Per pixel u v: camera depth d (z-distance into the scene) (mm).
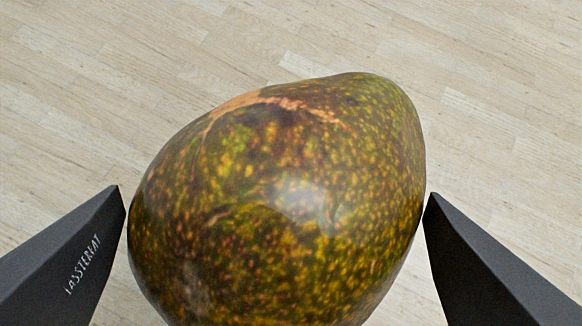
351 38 316
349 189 81
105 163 267
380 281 86
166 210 82
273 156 81
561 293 68
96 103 281
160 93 287
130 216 90
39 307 70
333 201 79
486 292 74
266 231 75
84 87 285
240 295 76
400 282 253
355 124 90
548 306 65
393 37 319
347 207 80
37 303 69
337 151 84
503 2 339
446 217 88
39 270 69
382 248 84
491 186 280
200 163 82
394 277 93
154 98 286
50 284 72
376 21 323
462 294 83
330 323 82
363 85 106
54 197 257
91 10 308
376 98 102
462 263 82
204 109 286
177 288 81
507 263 74
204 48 303
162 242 81
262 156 81
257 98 99
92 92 284
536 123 301
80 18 304
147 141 274
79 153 268
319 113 91
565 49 326
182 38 305
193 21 311
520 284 70
